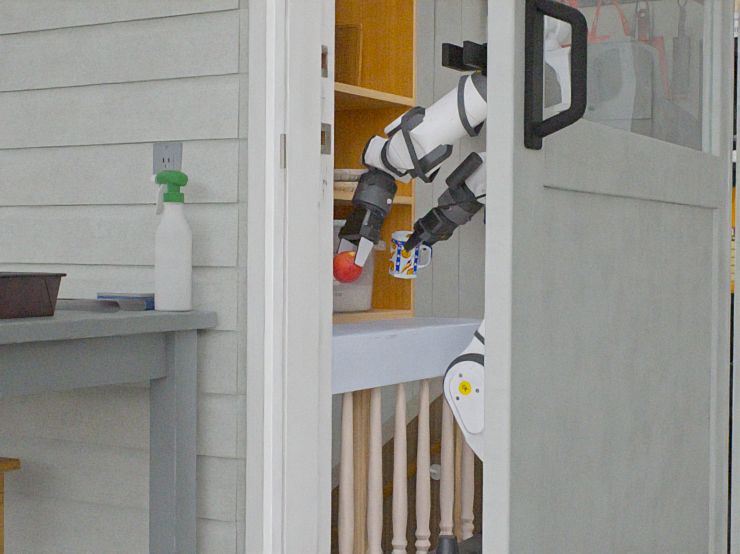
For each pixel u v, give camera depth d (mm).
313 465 2335
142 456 2439
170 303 2273
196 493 2371
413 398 4461
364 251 2833
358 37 3390
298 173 2276
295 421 2282
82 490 2513
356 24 3396
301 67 2278
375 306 3395
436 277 4419
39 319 1996
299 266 2284
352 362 2633
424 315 4445
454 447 3238
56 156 2540
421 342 2884
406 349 2825
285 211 2252
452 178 2957
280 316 2233
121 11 2444
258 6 2240
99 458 2494
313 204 2319
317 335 2338
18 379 1968
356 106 3350
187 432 2288
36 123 2563
